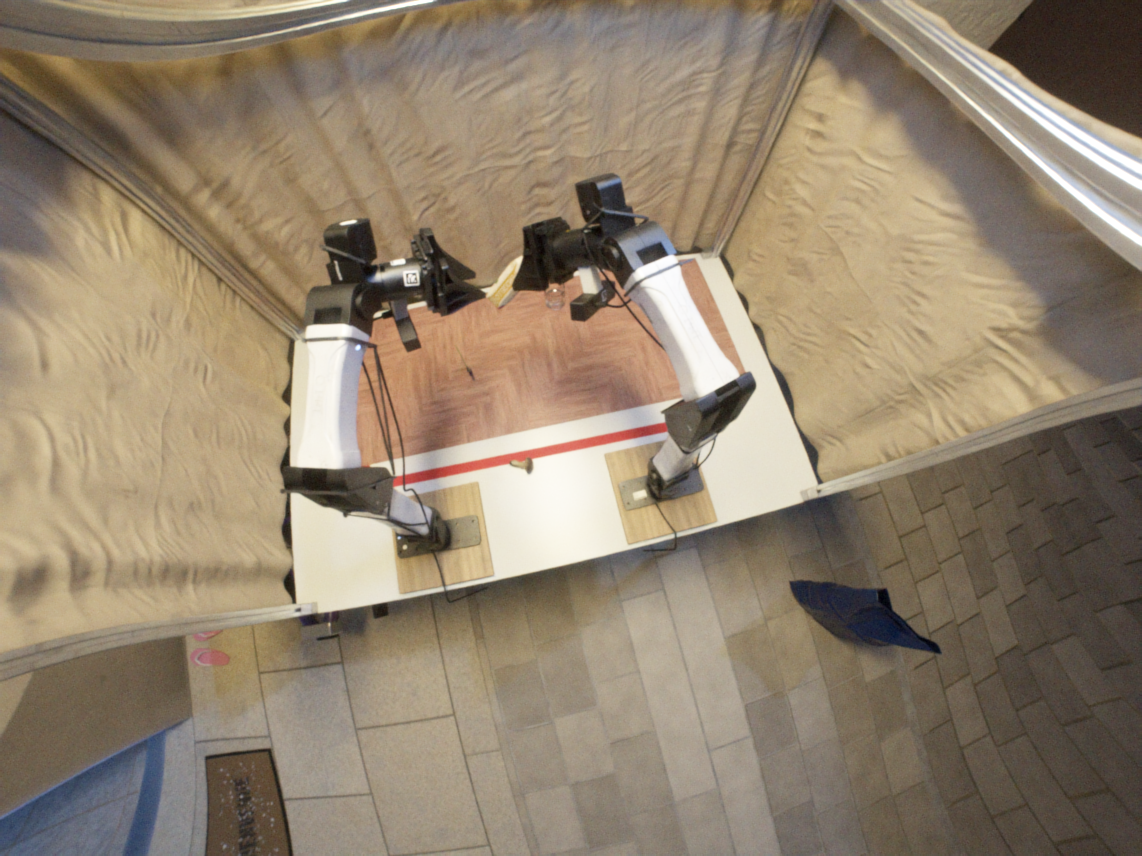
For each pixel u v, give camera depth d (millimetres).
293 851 1187
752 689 1456
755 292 1027
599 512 886
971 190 402
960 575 1585
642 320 1047
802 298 846
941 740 1343
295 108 508
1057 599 1528
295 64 442
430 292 537
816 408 875
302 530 860
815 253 759
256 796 1239
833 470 861
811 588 1437
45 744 952
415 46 479
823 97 589
